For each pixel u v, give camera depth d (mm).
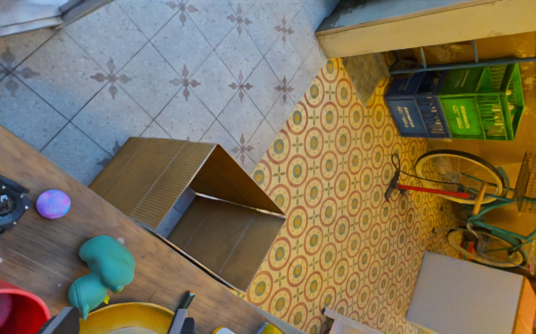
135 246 564
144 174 1053
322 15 2006
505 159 2878
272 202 1128
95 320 527
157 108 1371
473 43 2026
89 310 523
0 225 405
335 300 2358
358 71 2296
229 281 1129
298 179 1987
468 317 2905
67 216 492
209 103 1534
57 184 480
